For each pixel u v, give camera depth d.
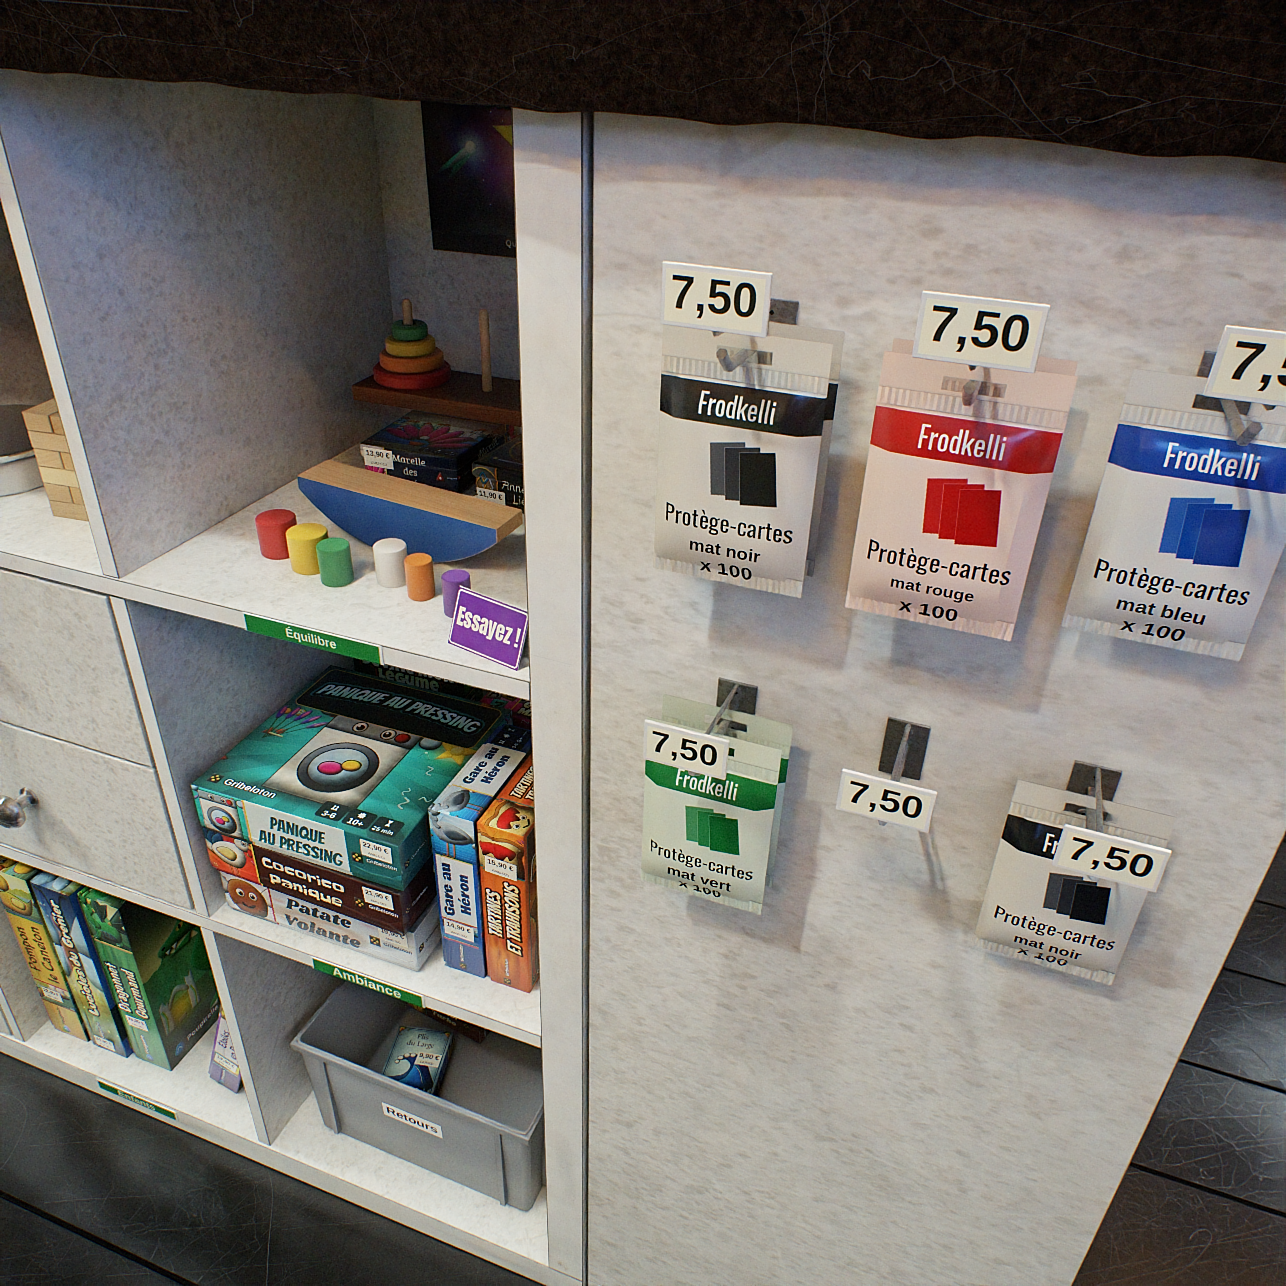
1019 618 0.527
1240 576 0.451
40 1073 1.239
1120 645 0.515
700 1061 0.793
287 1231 1.091
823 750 0.611
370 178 0.936
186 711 0.858
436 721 0.951
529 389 0.560
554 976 0.801
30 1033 1.234
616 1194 0.927
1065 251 0.440
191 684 0.856
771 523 0.490
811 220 0.470
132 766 0.871
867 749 0.599
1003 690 0.550
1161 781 0.543
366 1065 1.212
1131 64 0.381
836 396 0.483
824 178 0.460
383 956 0.902
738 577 0.518
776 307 0.493
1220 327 0.433
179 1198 1.116
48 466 0.821
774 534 0.492
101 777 0.895
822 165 0.458
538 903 0.765
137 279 0.719
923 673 0.562
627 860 0.715
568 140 0.488
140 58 0.522
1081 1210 0.723
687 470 0.492
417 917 0.882
